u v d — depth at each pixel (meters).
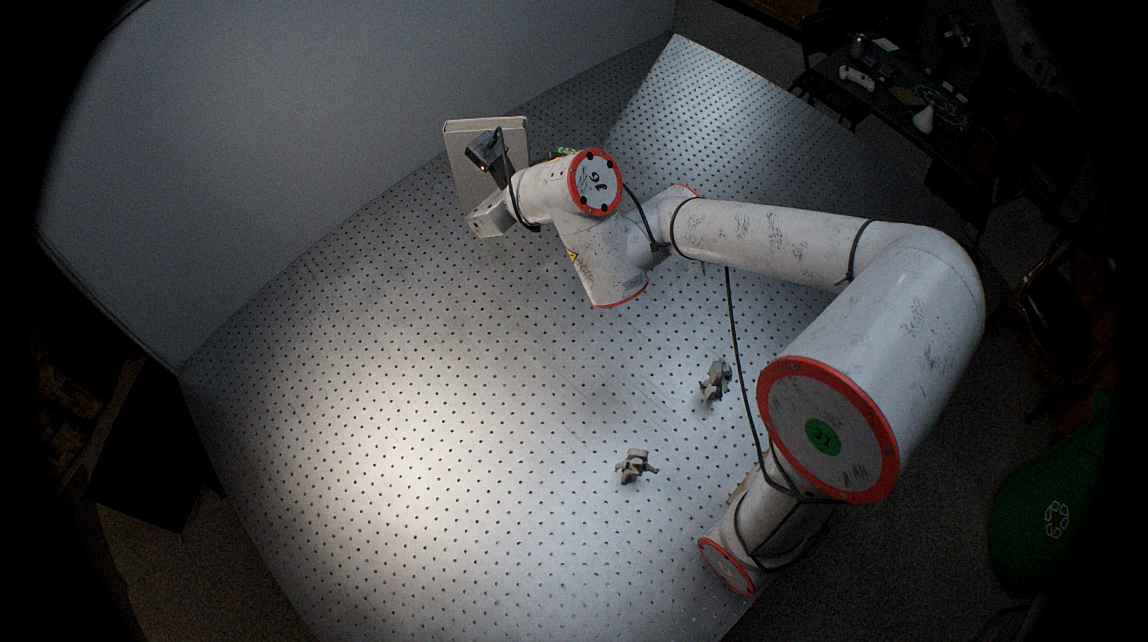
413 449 0.868
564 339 0.966
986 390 1.697
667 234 0.615
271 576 1.366
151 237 0.698
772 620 1.330
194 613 1.232
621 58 1.454
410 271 1.045
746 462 0.843
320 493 0.806
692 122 1.290
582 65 1.386
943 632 1.203
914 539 1.417
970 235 2.150
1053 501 1.013
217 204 0.800
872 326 0.258
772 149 1.246
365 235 1.097
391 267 1.054
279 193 0.918
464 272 1.042
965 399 1.683
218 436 0.847
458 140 0.944
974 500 1.459
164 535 1.375
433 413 0.891
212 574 1.332
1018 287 1.479
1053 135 1.979
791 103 1.365
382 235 1.096
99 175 0.522
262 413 0.879
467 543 0.776
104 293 0.647
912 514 1.467
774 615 1.339
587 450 0.860
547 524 0.795
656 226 0.625
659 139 1.249
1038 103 1.835
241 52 0.639
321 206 1.036
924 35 2.556
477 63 1.103
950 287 0.266
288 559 0.737
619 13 1.325
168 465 1.266
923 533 1.424
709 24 3.074
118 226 0.614
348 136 0.971
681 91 1.365
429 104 1.086
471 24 1.002
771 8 2.971
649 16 1.429
